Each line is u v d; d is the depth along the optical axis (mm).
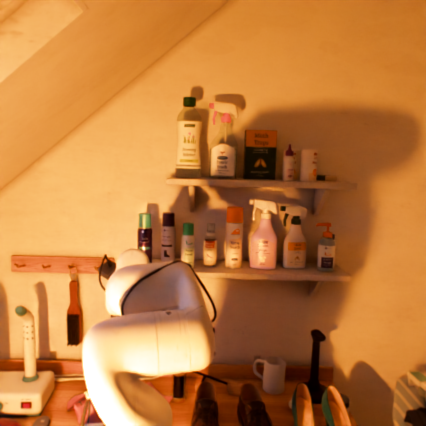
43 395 1248
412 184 1430
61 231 1450
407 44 1375
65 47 855
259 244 1340
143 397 516
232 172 1315
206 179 1262
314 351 1369
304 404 1218
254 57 1380
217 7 1332
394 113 1402
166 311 557
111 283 616
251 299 1479
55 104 1090
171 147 1415
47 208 1440
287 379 1482
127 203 1438
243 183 1260
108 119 1404
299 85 1391
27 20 781
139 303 609
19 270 1450
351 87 1392
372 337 1496
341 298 1479
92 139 1412
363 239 1453
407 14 1364
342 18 1366
